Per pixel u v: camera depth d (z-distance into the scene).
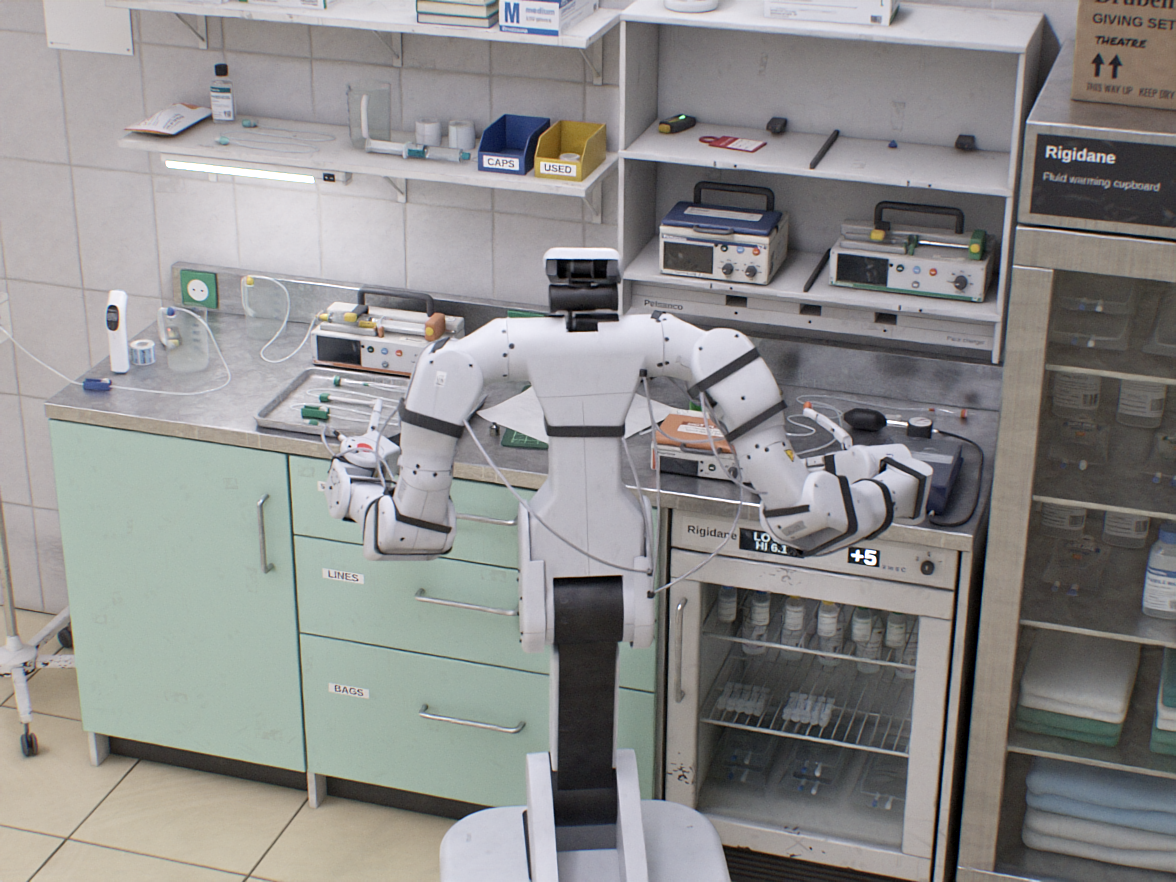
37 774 4.785
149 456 4.399
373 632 4.407
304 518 4.345
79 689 4.711
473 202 4.614
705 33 4.275
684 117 4.317
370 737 4.520
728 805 4.450
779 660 4.749
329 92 4.612
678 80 4.332
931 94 4.187
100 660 4.659
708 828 3.969
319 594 4.410
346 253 4.758
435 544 3.562
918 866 4.258
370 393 4.465
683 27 4.284
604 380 3.470
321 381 4.520
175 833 4.586
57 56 4.779
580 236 4.570
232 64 4.656
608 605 3.579
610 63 4.393
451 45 4.483
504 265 4.652
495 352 3.442
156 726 4.687
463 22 4.204
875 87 4.215
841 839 4.302
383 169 4.365
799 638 4.548
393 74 4.550
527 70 4.454
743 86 4.295
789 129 4.303
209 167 4.496
